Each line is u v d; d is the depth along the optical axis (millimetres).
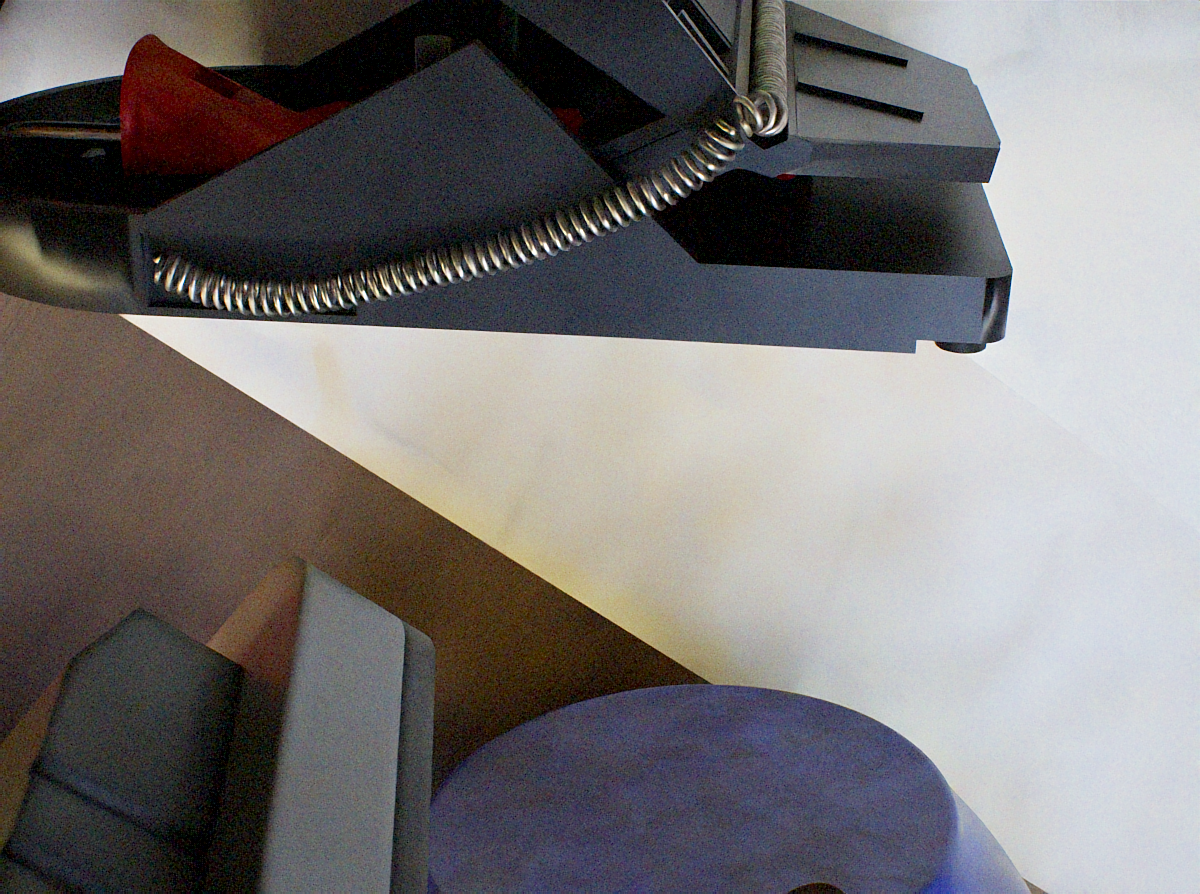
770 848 191
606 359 227
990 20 205
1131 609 235
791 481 232
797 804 199
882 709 245
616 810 201
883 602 238
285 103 211
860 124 159
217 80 185
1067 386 222
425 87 152
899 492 231
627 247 156
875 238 162
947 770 248
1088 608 235
